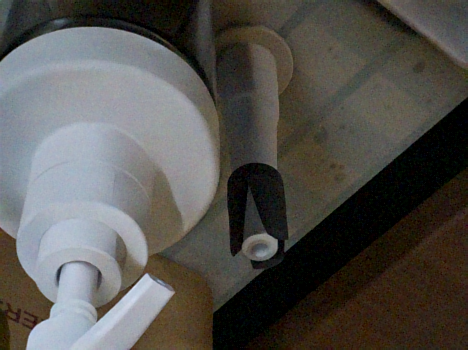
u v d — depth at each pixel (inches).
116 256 9.18
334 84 15.51
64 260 9.08
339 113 15.83
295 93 15.59
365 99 15.69
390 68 15.36
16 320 14.25
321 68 15.33
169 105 10.02
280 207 12.15
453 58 14.00
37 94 9.90
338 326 18.69
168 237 11.05
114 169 9.65
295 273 20.65
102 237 9.18
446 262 17.79
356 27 14.92
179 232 11.01
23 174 10.49
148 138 10.25
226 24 14.84
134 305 7.71
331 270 19.67
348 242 19.72
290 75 15.24
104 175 9.51
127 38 10.21
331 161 16.39
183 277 17.32
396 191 19.36
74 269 9.08
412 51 15.19
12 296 14.52
